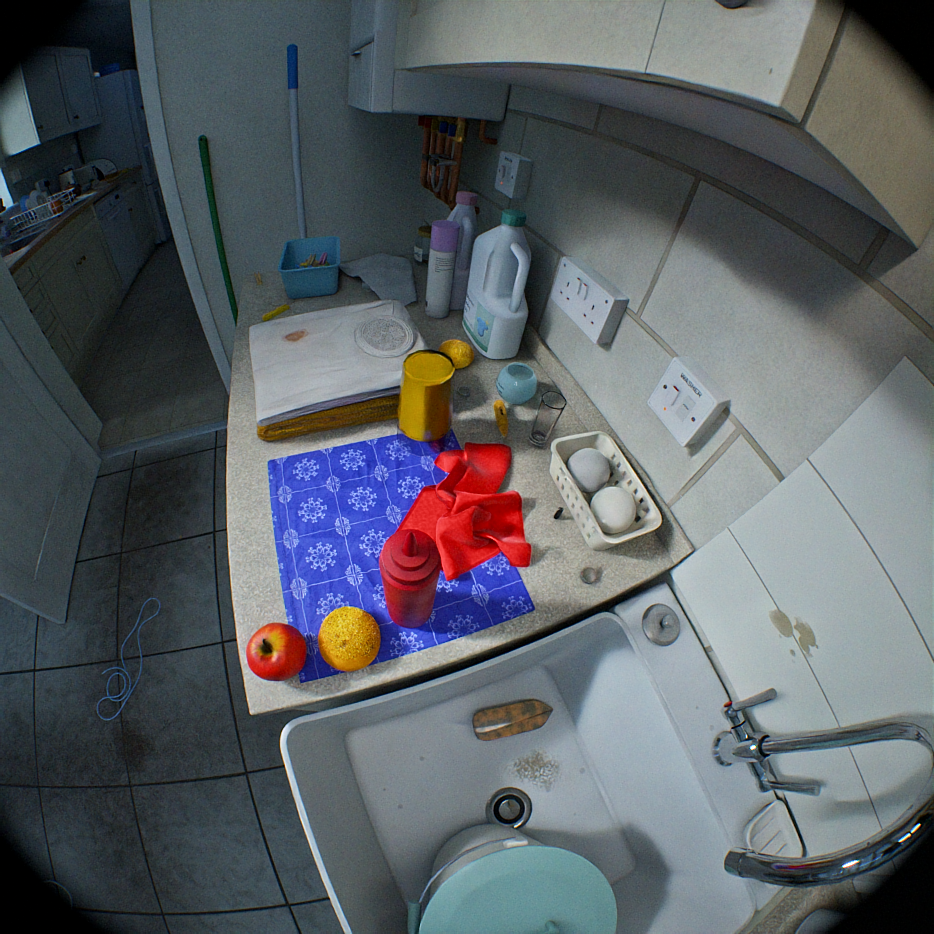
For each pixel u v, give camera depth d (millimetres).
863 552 262
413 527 517
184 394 1783
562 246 628
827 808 258
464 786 573
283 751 352
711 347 412
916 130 74
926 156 87
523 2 143
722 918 247
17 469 875
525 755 619
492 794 566
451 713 659
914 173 97
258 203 997
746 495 406
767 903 238
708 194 342
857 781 230
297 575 453
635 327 526
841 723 269
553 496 580
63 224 1345
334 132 910
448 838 506
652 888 388
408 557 305
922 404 193
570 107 480
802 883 106
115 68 1537
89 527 1247
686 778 383
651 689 451
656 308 478
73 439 1229
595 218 530
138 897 495
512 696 692
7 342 812
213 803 784
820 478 305
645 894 380
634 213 457
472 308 749
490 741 632
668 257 431
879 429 236
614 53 114
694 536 500
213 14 490
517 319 696
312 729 435
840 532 287
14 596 754
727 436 420
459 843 450
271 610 421
